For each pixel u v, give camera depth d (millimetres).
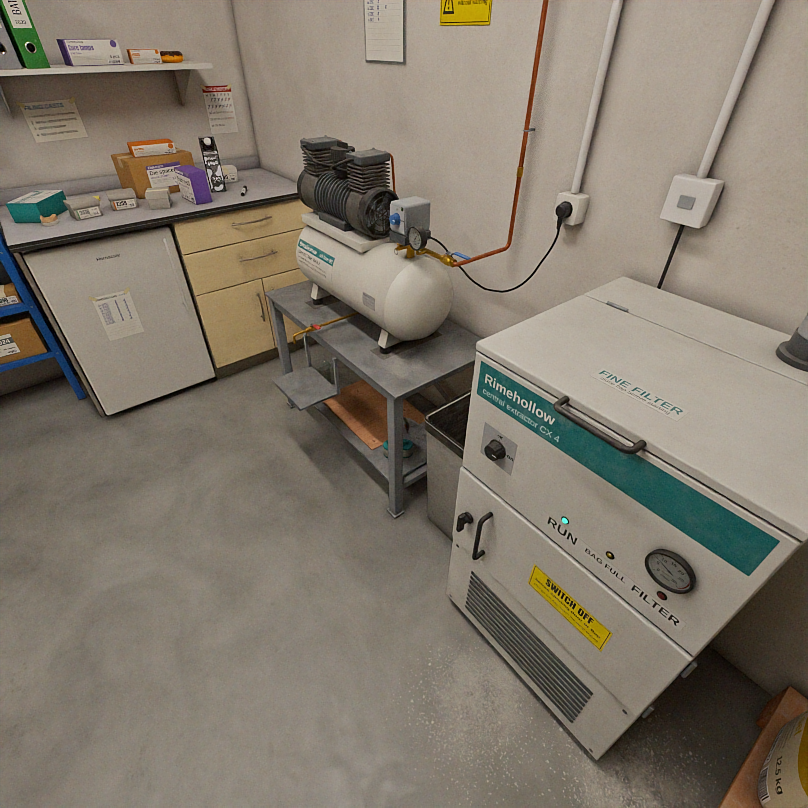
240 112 2481
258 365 2677
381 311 1480
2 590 1595
